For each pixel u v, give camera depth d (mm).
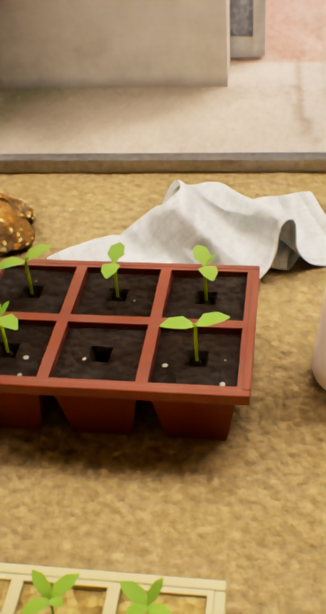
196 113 2608
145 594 317
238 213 619
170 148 2432
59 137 2528
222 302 495
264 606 388
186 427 465
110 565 410
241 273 513
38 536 426
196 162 711
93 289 513
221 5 2591
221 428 461
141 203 681
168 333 476
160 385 437
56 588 321
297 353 527
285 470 452
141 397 436
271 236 582
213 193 642
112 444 473
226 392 429
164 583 343
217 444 469
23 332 483
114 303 500
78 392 440
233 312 488
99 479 454
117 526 428
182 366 452
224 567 407
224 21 2621
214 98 2689
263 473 452
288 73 2814
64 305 496
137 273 523
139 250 620
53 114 2660
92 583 345
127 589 317
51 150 2464
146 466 459
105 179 716
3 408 472
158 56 2714
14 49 2745
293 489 442
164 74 2752
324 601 389
